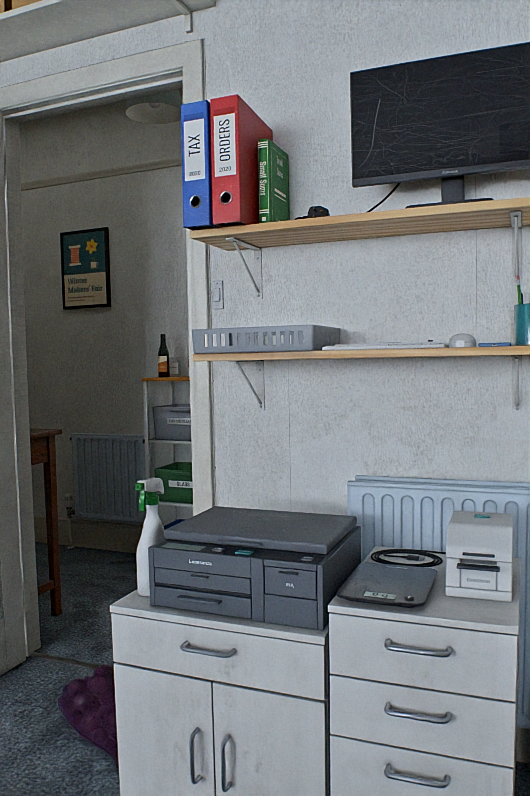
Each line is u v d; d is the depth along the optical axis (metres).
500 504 1.560
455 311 1.730
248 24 1.894
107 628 2.691
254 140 1.736
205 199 1.669
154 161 3.541
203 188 1.669
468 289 1.714
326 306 1.863
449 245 1.724
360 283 1.822
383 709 1.217
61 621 2.769
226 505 2.026
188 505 3.286
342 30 1.791
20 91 2.203
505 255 1.673
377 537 1.681
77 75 2.111
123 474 3.712
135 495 3.683
